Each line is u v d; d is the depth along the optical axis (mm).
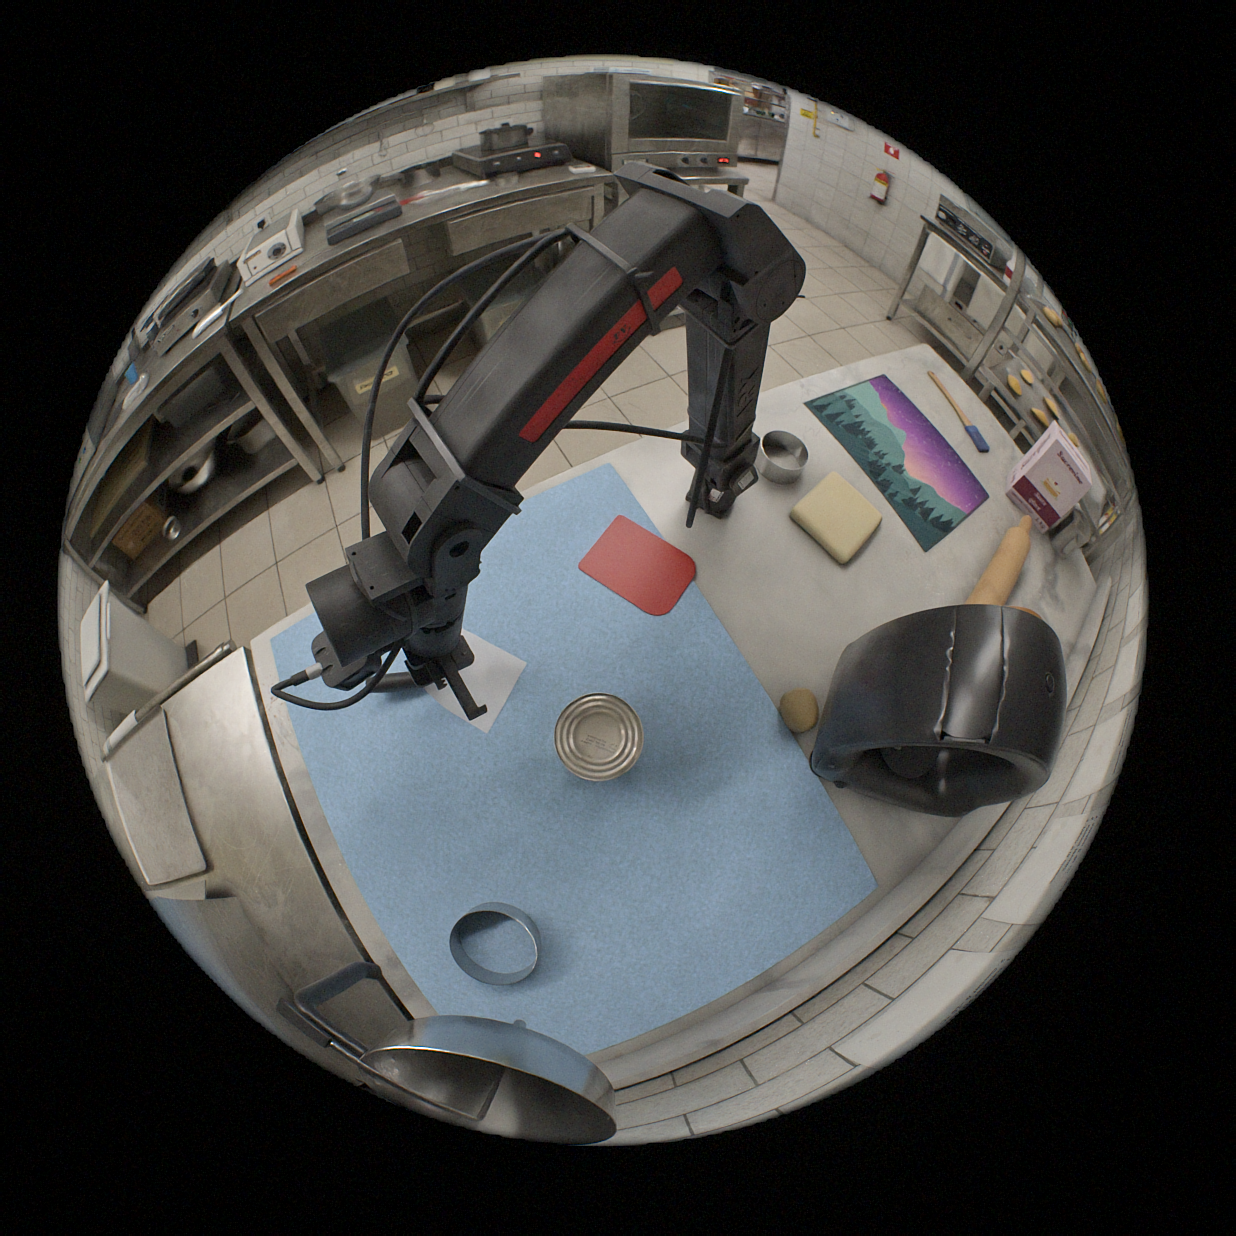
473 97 893
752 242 187
